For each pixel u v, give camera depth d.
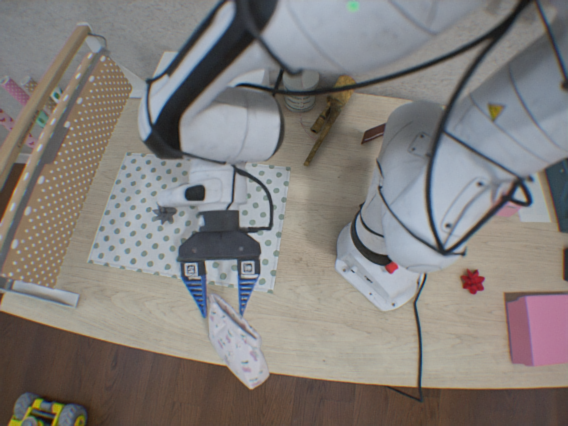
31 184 0.612
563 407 1.146
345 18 0.192
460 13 0.177
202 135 0.341
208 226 0.447
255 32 0.210
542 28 0.619
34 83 0.946
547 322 0.573
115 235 0.756
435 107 0.423
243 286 0.461
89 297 0.695
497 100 0.258
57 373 1.268
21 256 0.574
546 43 0.209
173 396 1.242
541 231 0.738
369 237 0.552
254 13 0.203
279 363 0.637
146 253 0.737
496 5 0.604
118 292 0.700
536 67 0.219
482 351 0.630
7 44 0.877
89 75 0.743
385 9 0.178
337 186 0.800
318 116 0.891
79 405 1.215
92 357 1.303
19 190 0.606
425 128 0.400
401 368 0.626
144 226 0.765
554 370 0.599
